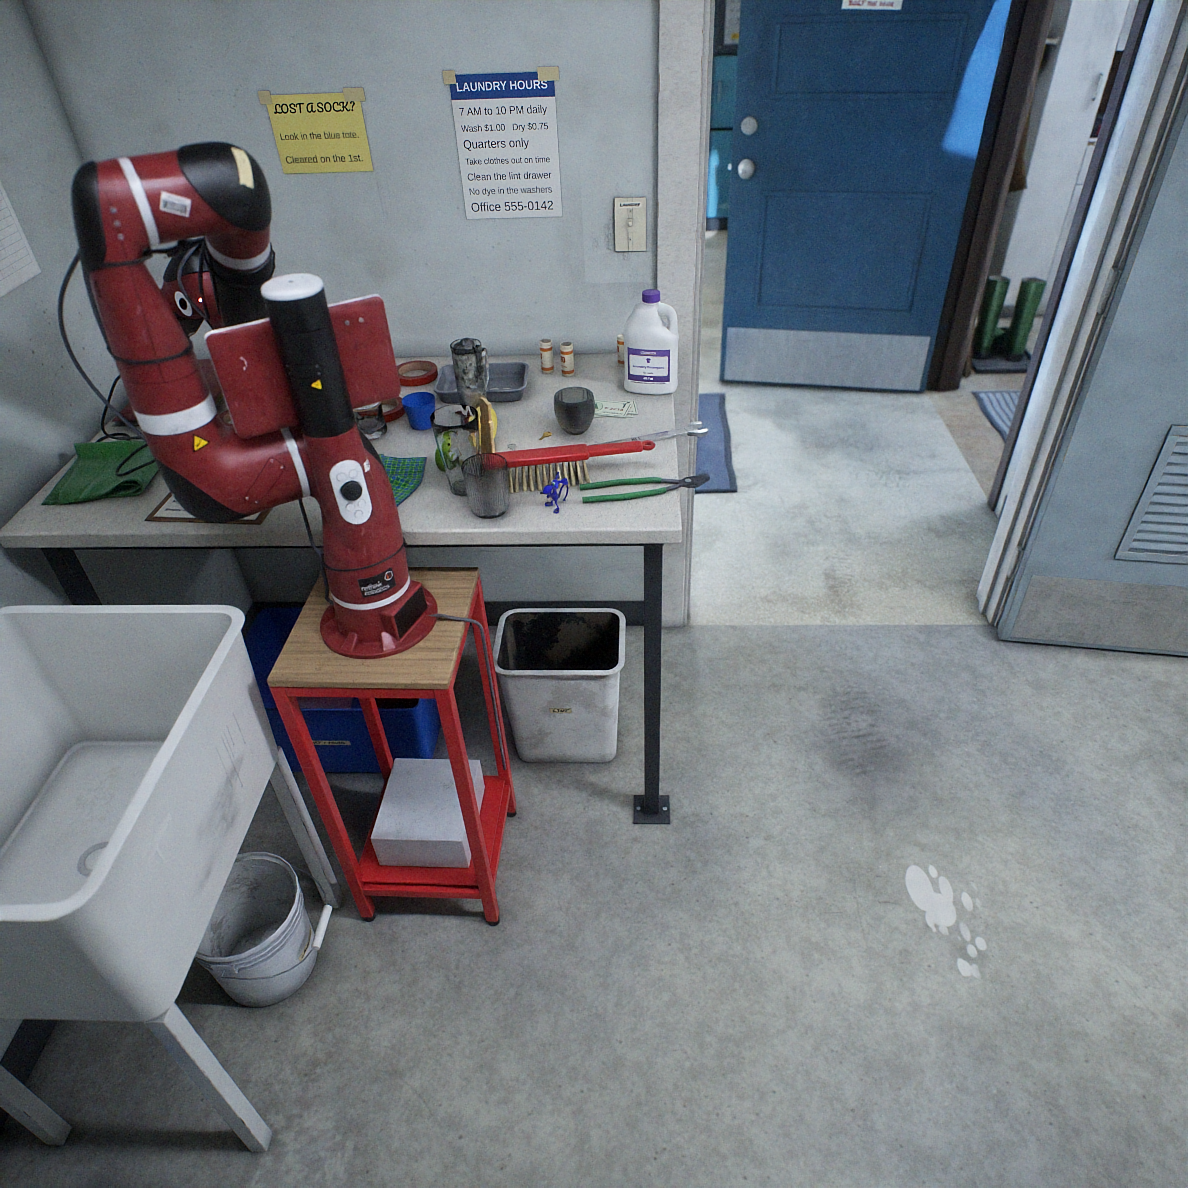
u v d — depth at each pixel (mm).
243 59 1733
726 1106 1601
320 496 1345
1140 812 2069
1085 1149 1526
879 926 1867
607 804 2144
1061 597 2406
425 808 1850
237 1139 1588
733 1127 1573
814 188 3362
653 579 1638
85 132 1831
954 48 2991
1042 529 2283
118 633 1472
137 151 1851
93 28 1709
